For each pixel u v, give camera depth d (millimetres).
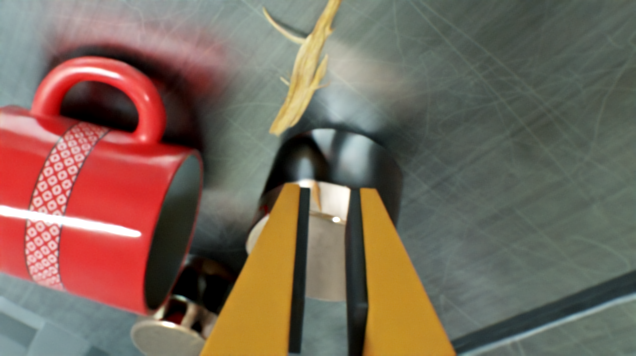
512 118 239
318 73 247
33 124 280
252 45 251
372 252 99
